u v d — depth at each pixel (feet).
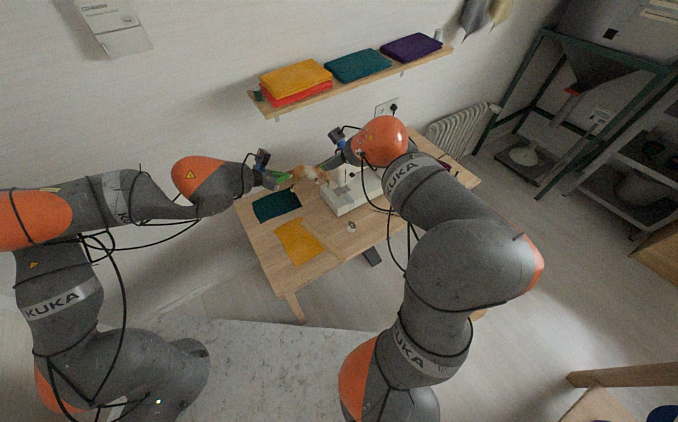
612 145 7.111
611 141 6.924
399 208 1.729
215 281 6.047
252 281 6.205
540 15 5.474
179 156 3.496
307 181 4.782
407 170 1.690
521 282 1.196
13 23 2.030
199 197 2.138
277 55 3.243
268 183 2.607
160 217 2.117
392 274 6.179
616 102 6.684
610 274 5.983
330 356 3.186
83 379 1.916
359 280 6.121
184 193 2.189
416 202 1.616
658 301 5.592
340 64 3.494
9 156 2.577
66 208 1.750
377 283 6.062
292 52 3.314
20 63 2.192
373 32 3.714
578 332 5.292
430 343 1.401
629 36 4.680
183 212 2.118
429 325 1.331
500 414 4.565
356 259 6.447
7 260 3.272
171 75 2.810
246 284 6.166
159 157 3.365
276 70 3.263
